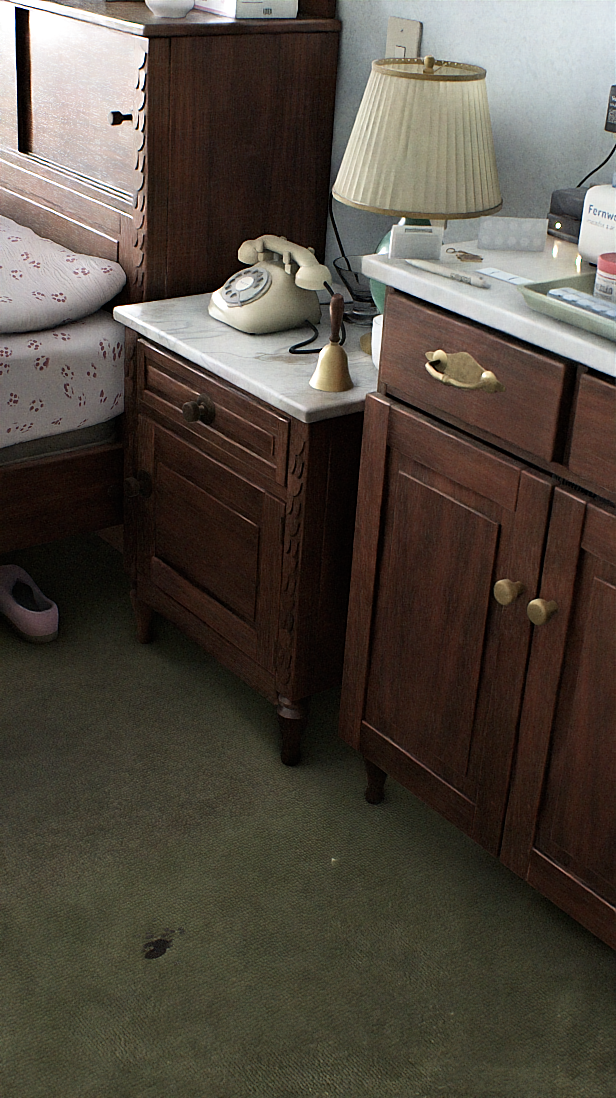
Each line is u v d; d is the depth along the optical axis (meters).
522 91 2.078
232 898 1.940
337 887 1.974
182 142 2.264
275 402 1.975
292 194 2.432
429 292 1.708
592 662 1.645
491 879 2.008
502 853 1.853
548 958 1.871
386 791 2.180
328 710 2.373
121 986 1.780
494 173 2.016
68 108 2.448
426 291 1.712
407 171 1.948
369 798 2.143
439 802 1.937
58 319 2.302
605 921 1.723
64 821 2.068
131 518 2.416
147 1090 1.635
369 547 1.934
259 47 2.280
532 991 1.815
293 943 1.868
